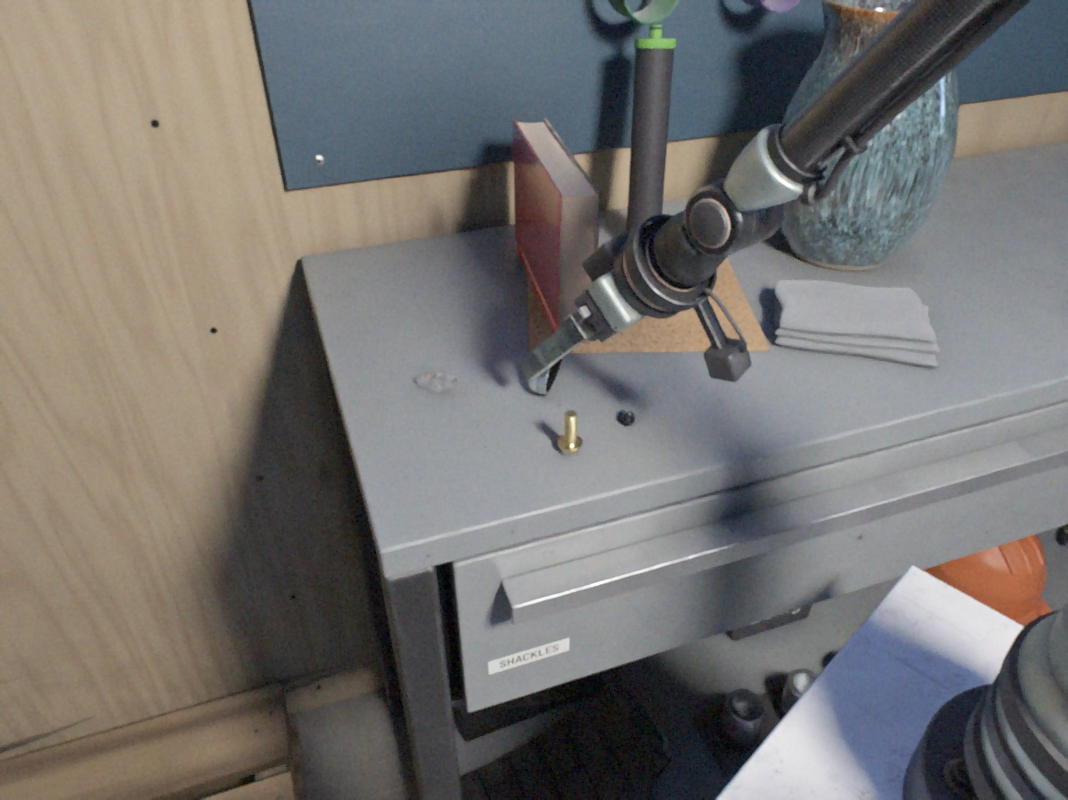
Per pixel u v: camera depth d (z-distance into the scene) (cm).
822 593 81.1
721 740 121.1
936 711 57.7
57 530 107.1
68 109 80.3
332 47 83.8
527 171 82.5
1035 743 40.8
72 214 85.8
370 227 97.9
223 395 104.1
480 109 92.7
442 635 64.9
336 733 142.9
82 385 96.9
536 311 83.6
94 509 107.2
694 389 72.8
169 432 104.5
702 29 96.3
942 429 71.9
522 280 89.9
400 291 88.0
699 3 94.4
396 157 92.6
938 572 141.1
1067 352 77.5
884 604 65.5
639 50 85.6
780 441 66.8
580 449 66.0
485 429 68.2
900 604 65.5
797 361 76.5
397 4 83.6
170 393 101.4
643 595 70.8
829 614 141.3
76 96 79.9
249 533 118.3
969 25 35.1
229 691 136.0
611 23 92.2
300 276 98.4
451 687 74.8
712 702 127.5
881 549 80.1
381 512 60.2
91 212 86.3
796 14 99.3
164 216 89.1
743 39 98.8
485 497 61.5
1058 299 85.9
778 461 66.5
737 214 47.2
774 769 54.3
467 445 66.5
